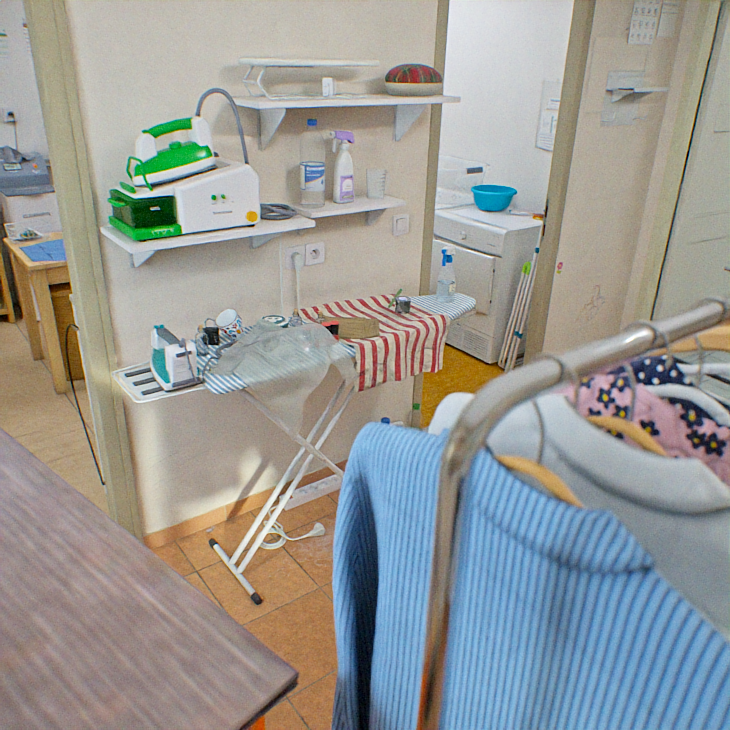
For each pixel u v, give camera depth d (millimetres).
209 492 2681
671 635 444
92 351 2175
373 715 795
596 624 492
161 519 2589
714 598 541
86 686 734
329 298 2687
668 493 551
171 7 1953
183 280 2285
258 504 2849
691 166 3666
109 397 2268
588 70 3106
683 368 746
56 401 3638
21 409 3550
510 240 3850
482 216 4130
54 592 857
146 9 1916
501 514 544
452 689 674
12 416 3483
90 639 791
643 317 3972
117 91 1948
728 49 3439
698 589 551
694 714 441
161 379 1946
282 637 2236
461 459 445
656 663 456
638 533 585
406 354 2351
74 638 792
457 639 645
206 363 2066
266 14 2125
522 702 589
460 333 4297
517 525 532
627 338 525
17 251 3584
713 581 538
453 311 2551
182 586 872
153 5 1923
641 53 3288
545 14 4008
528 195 4431
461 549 479
